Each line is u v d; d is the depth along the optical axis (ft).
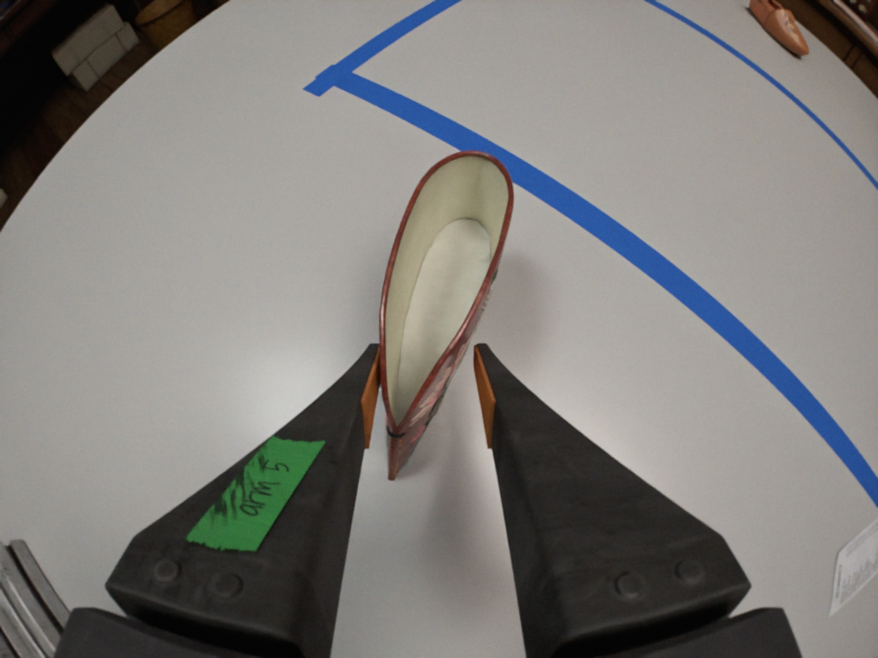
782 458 0.610
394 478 0.598
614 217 0.771
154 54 4.725
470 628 0.559
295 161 0.829
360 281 0.740
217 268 0.758
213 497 0.219
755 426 0.635
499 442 0.332
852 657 0.375
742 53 0.996
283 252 0.763
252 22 1.030
